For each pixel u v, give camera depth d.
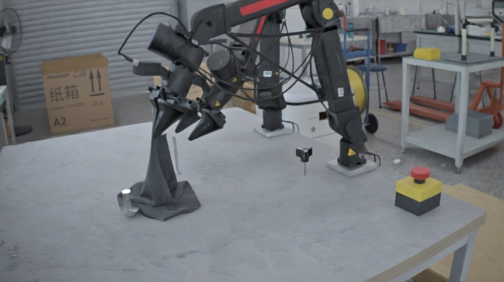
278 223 0.787
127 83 6.005
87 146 1.283
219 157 1.158
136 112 4.974
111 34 5.768
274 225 0.780
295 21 6.405
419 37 5.360
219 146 1.249
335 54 0.936
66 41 5.465
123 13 5.786
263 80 1.299
